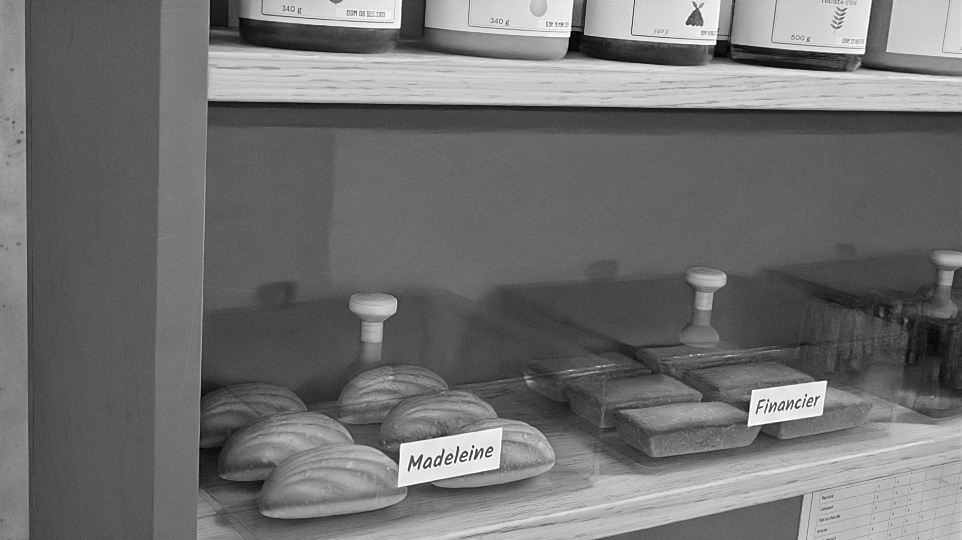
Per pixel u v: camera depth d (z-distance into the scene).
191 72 0.490
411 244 0.805
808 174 0.984
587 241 0.881
